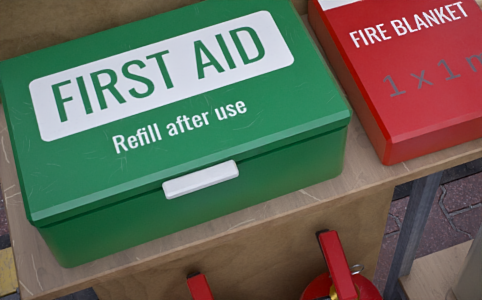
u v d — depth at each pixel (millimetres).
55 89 613
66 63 629
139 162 567
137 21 652
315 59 615
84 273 621
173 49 630
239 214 644
